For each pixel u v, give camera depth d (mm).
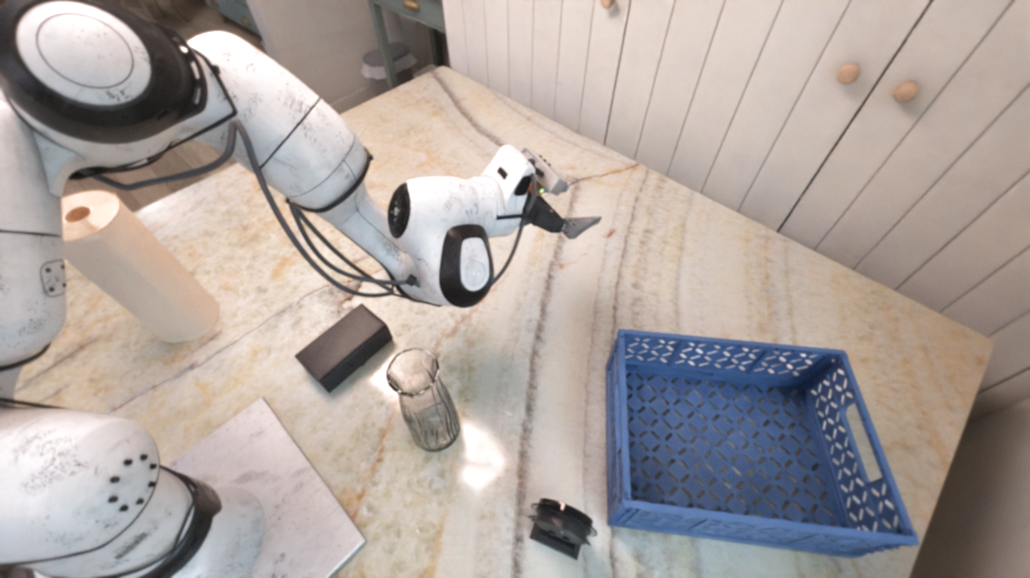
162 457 699
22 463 303
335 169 464
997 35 658
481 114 1278
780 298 862
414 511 644
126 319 862
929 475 660
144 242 692
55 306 356
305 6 2143
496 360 792
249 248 971
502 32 1307
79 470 312
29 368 800
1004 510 794
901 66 751
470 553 611
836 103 846
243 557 579
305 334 833
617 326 830
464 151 1171
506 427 717
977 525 827
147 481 355
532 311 855
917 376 757
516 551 611
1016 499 786
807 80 857
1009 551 731
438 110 1295
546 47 1231
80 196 668
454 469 679
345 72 2473
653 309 852
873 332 812
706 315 841
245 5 2875
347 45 2399
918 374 760
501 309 859
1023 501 770
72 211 649
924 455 678
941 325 818
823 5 773
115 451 333
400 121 1264
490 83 1474
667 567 596
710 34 925
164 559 478
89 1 305
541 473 673
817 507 637
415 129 1238
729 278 895
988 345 791
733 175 1077
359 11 2349
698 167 1130
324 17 2235
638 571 594
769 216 1077
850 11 754
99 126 317
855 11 750
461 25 1405
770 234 967
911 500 640
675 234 972
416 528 631
